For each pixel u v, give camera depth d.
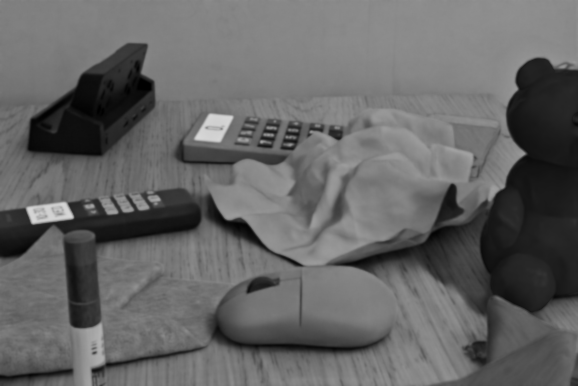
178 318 0.650
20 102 1.142
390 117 0.863
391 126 0.814
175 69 1.147
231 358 0.607
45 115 0.969
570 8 1.171
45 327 0.599
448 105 1.115
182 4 1.122
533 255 0.662
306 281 0.621
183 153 0.930
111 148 0.972
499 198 0.663
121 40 1.129
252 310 0.612
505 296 0.638
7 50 1.119
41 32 1.116
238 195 0.801
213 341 0.626
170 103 1.117
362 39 1.158
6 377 0.586
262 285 0.624
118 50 1.026
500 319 0.600
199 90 1.159
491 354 0.586
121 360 0.595
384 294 0.623
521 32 1.175
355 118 0.872
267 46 1.149
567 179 0.658
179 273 0.716
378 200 0.738
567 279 0.664
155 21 1.125
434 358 0.608
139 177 0.898
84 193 0.861
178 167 0.922
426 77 1.183
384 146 0.792
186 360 0.605
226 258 0.740
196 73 1.152
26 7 1.104
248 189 0.808
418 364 0.602
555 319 0.654
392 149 0.810
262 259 0.739
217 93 1.163
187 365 0.600
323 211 0.763
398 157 0.772
